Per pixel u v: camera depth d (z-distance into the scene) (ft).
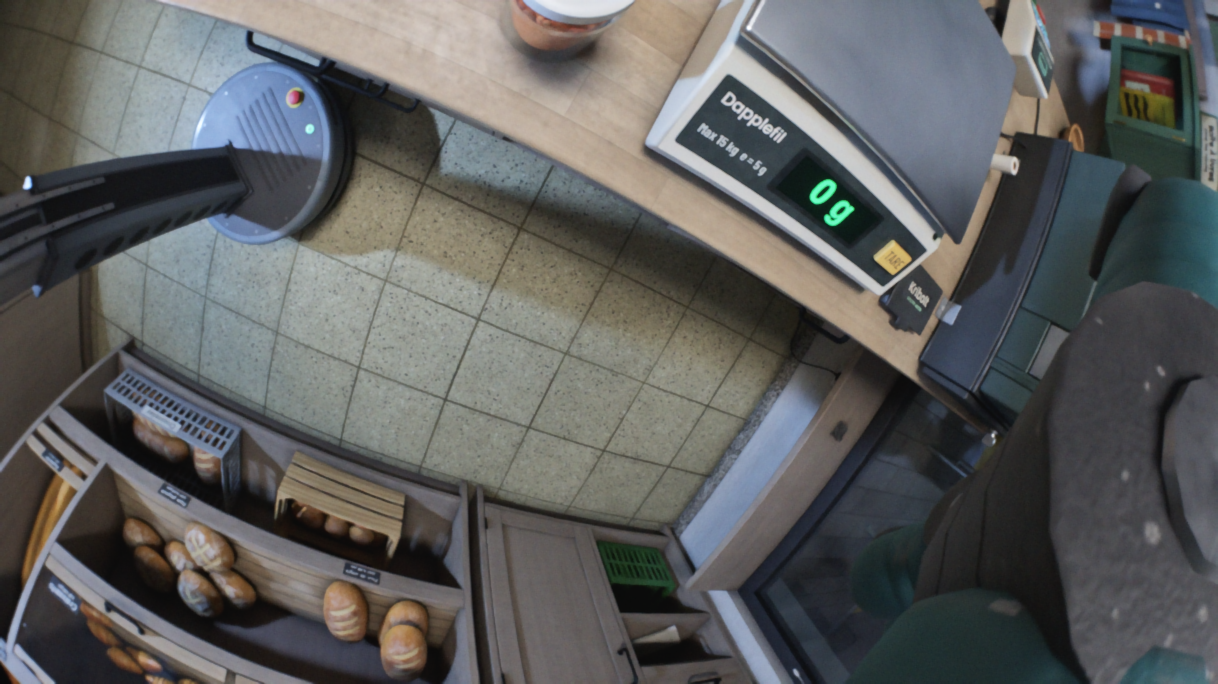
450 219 3.728
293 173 2.538
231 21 0.596
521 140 0.974
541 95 0.943
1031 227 1.347
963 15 0.818
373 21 0.747
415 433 4.377
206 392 3.314
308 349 3.687
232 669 1.378
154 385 2.760
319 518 3.643
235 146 2.270
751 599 4.602
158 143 2.336
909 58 0.825
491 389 4.461
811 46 0.753
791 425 5.052
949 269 1.607
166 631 1.178
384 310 3.824
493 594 3.485
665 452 5.487
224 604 2.328
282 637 2.518
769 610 4.403
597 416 4.972
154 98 2.127
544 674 2.921
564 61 0.926
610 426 5.078
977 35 0.856
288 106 2.336
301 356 3.683
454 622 3.295
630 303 4.572
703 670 3.622
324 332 3.691
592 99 0.981
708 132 0.925
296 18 0.669
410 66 0.822
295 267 3.381
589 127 1.006
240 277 3.193
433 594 3.126
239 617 2.345
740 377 5.392
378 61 0.791
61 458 1.390
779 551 4.614
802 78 0.785
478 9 0.816
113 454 1.765
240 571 2.482
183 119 2.392
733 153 0.966
